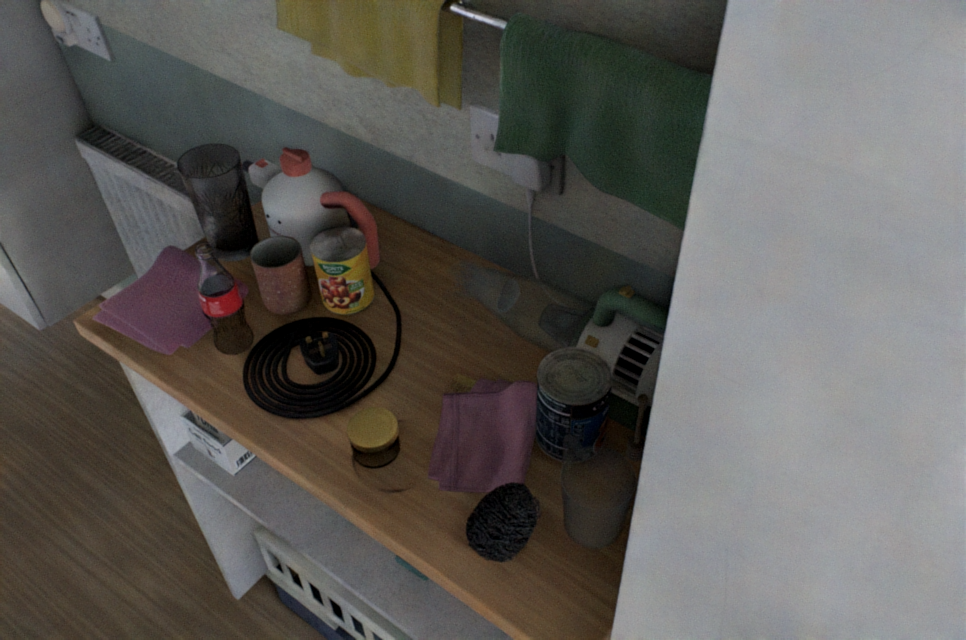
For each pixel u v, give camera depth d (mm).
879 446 436
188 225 1673
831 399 436
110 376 2285
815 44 335
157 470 2068
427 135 1214
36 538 1945
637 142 894
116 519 1974
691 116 834
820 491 481
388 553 1323
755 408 474
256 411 1090
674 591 643
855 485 462
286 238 1185
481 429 1053
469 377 1125
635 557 649
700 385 490
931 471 425
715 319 452
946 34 306
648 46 909
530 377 1124
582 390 964
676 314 468
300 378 1129
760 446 490
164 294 1219
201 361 1153
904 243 361
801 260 397
